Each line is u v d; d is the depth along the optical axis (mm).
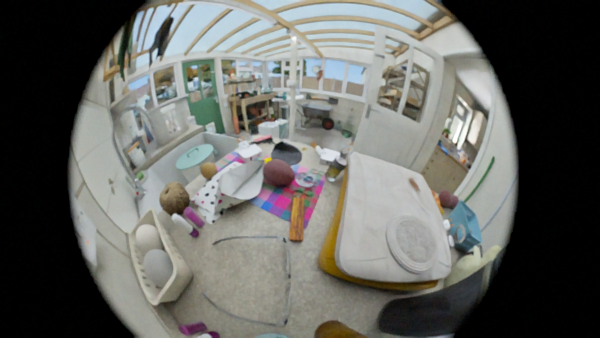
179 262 98
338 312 92
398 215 137
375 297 98
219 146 687
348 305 99
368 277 83
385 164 260
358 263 97
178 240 150
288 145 375
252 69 2565
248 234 189
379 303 87
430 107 583
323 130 3070
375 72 765
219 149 707
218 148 706
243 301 103
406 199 168
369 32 829
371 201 166
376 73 766
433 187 1189
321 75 2461
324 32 1172
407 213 139
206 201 218
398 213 141
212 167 263
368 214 148
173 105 669
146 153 435
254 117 2843
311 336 64
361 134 1261
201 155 541
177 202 175
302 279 138
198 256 141
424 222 118
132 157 264
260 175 273
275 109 3762
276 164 246
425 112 659
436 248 76
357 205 159
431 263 63
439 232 98
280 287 127
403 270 78
